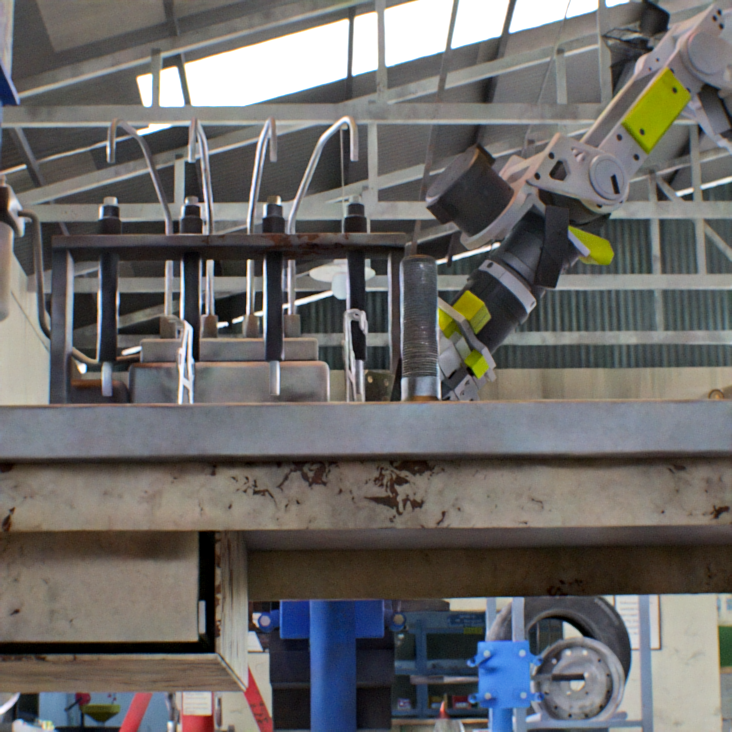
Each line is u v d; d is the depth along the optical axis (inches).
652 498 55.22
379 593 76.32
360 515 54.93
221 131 501.60
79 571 56.22
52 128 462.02
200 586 57.10
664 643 531.80
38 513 54.74
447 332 62.99
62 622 55.90
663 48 71.93
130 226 555.14
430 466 55.27
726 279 564.53
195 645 57.52
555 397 690.71
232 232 591.96
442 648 670.97
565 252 64.45
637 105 67.52
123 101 459.69
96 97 452.17
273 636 127.30
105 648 58.56
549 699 287.24
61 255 67.74
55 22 403.71
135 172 491.19
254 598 76.17
